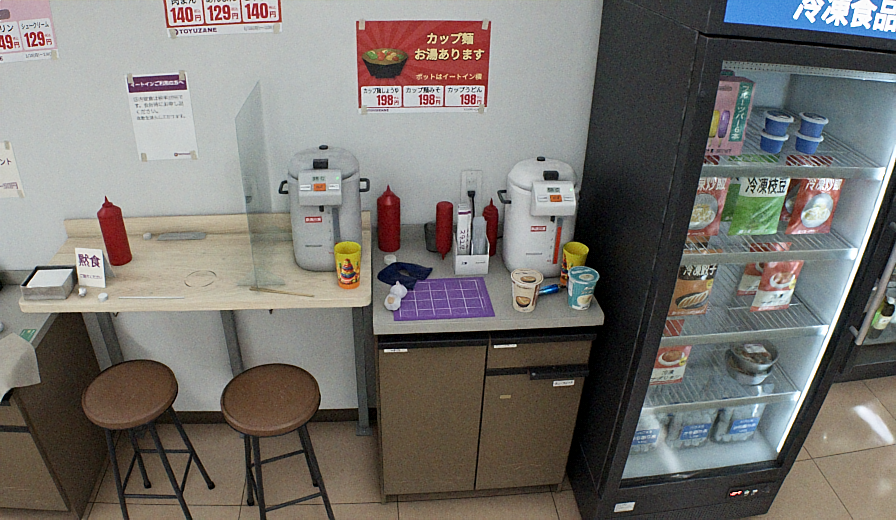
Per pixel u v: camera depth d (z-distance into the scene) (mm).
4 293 2203
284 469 2484
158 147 2058
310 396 1943
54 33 1834
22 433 1921
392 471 2222
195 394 2603
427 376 2008
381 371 1983
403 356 1960
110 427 1821
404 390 2030
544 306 1941
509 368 2020
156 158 2076
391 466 2208
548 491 2404
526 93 2069
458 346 1913
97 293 1870
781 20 1290
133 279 1945
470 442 2176
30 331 2007
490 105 2081
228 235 2205
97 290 1885
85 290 1849
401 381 2010
